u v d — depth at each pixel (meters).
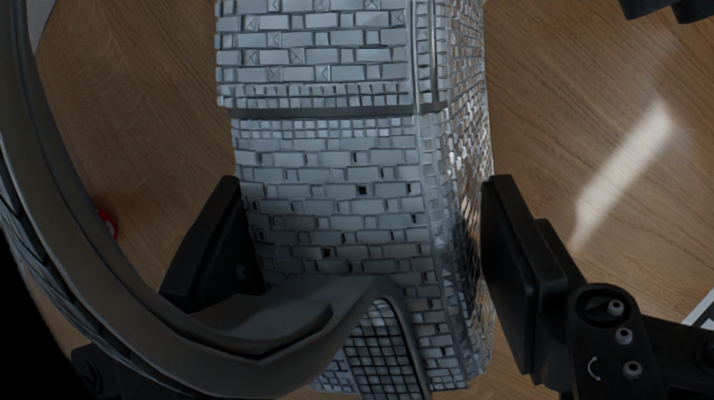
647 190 0.189
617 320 0.053
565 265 0.070
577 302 0.056
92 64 0.086
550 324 0.054
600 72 0.187
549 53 0.179
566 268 0.069
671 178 0.194
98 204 0.073
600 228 0.178
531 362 0.058
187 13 0.117
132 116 0.097
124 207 0.084
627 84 0.191
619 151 0.186
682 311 0.187
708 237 0.198
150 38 0.106
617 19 0.193
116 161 0.087
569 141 0.178
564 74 0.181
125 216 0.083
